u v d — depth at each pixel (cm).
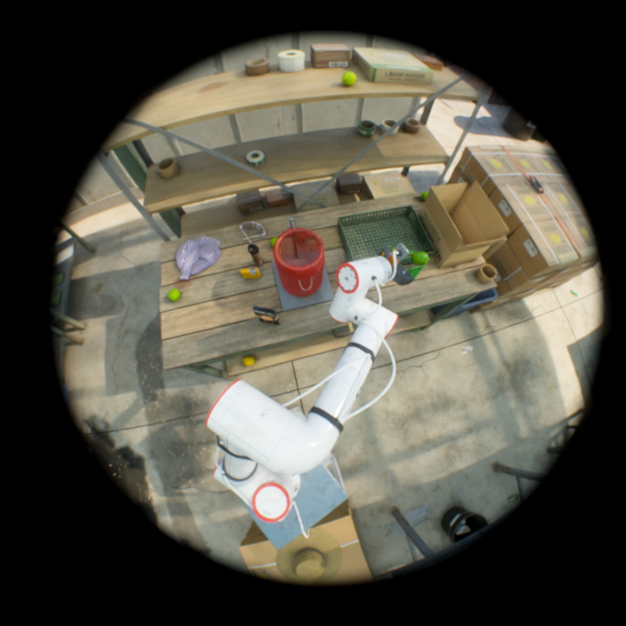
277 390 172.5
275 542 78.0
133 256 208.3
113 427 156.1
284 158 115.1
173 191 105.8
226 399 44.4
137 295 194.6
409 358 184.6
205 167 111.9
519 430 165.8
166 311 104.2
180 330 100.7
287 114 203.0
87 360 172.4
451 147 281.1
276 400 170.0
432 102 119.7
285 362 165.0
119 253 209.2
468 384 178.1
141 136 70.9
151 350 178.6
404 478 154.0
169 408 164.3
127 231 218.5
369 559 133.8
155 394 167.1
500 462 157.5
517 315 200.4
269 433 42.5
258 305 106.1
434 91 84.0
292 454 41.7
